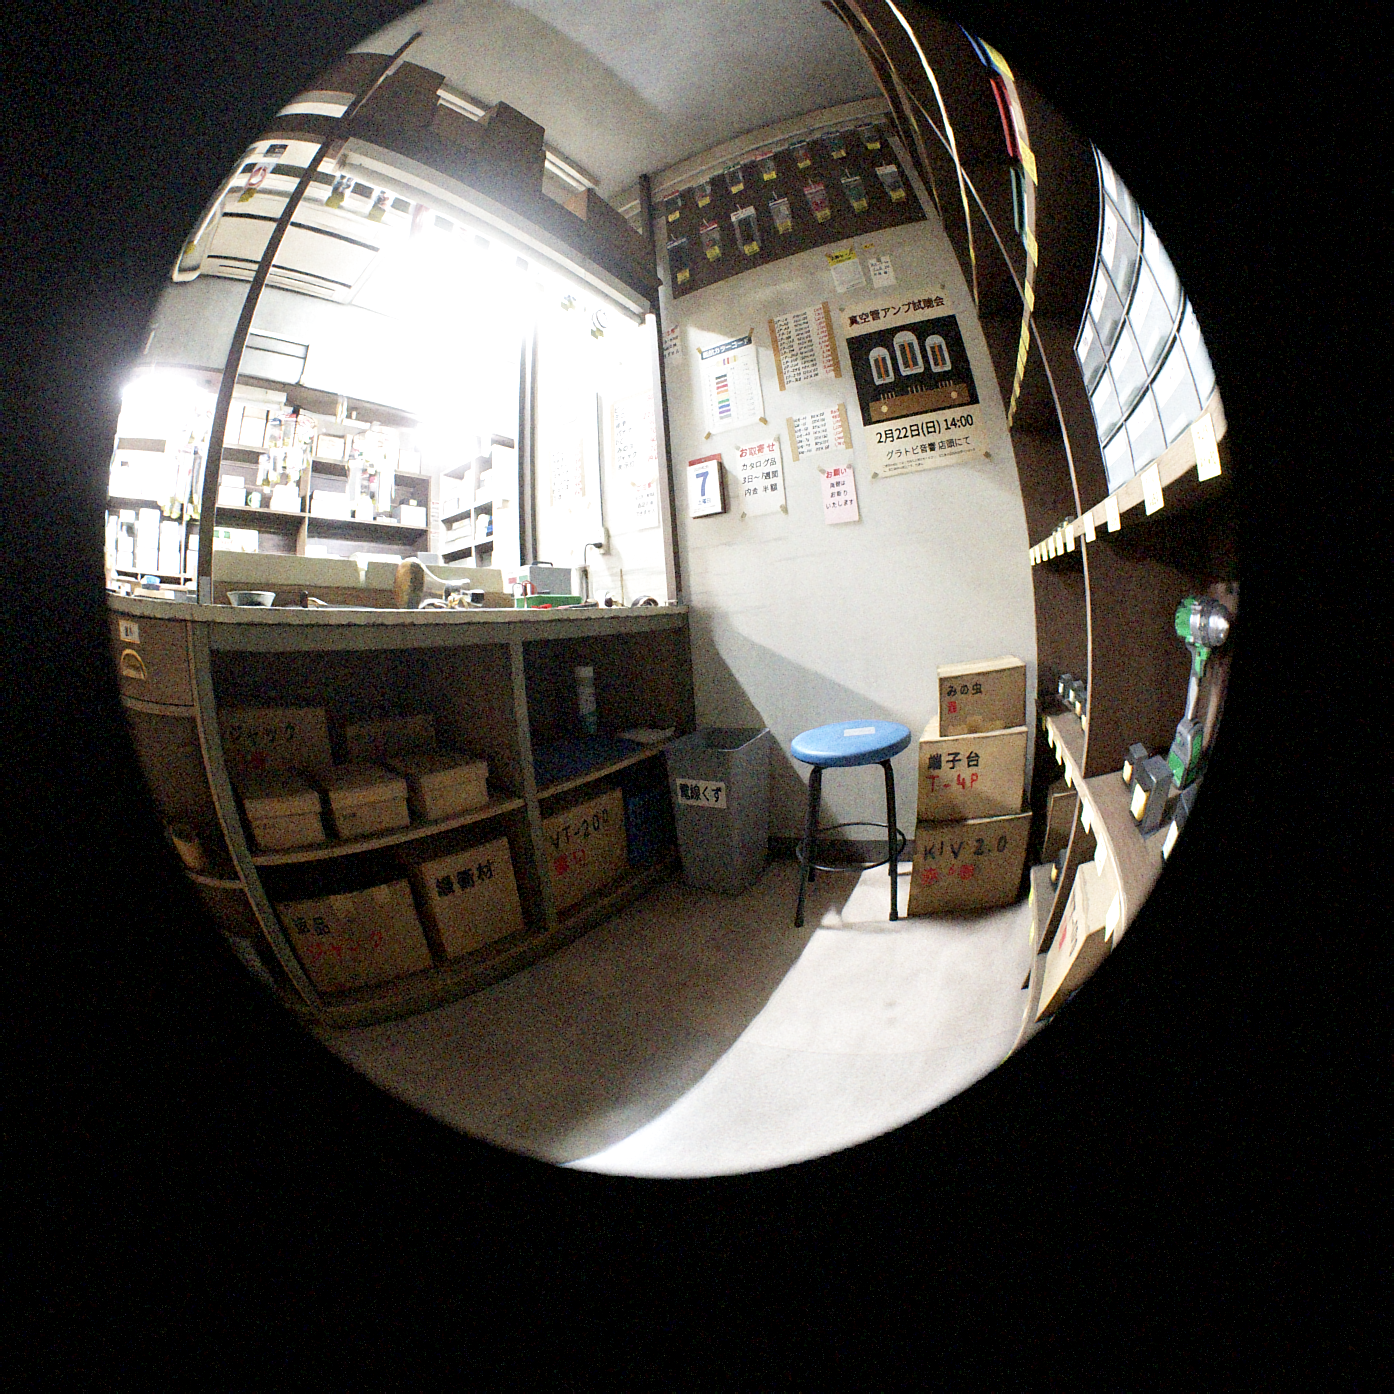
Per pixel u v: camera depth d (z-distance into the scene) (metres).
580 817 1.176
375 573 0.945
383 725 0.995
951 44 0.282
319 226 1.510
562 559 1.968
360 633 0.737
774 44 1.071
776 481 1.502
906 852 1.198
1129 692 0.456
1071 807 0.732
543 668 1.858
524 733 1.021
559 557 1.978
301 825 0.579
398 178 0.825
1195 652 0.296
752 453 1.549
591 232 1.387
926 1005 0.560
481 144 0.991
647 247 1.686
